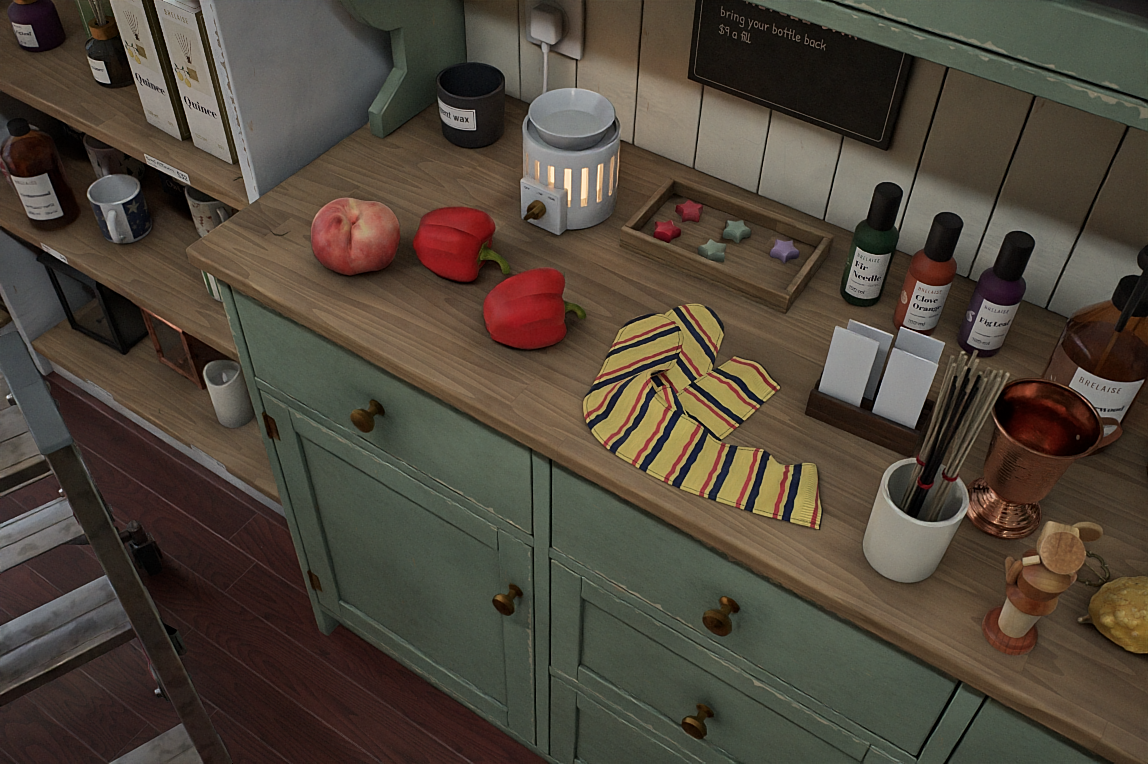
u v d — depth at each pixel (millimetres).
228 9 1185
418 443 1248
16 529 1654
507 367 1121
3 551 1627
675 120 1331
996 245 1184
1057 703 877
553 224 1256
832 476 1032
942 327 1176
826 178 1257
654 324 1164
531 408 1083
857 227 1148
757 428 1071
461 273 1181
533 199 1249
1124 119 806
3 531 1651
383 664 1832
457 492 1272
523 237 1265
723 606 1074
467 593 1442
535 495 1168
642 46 1291
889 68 1120
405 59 1363
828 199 1277
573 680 1405
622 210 1303
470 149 1382
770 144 1273
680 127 1333
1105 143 1049
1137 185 1056
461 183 1333
